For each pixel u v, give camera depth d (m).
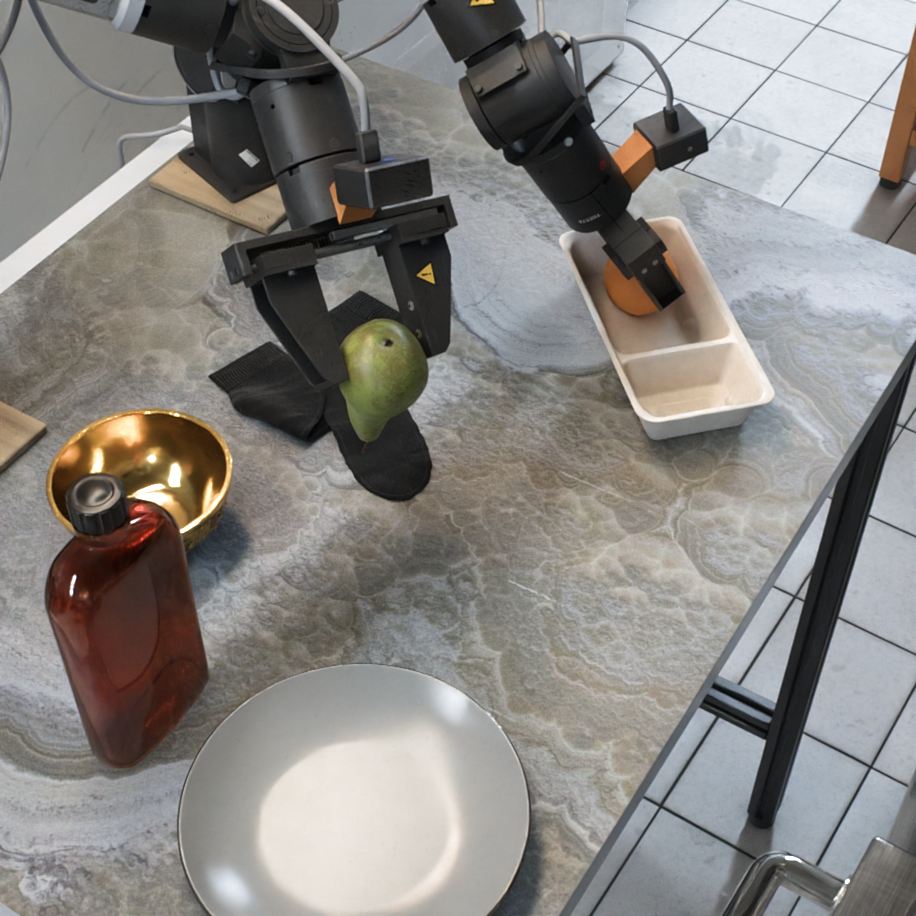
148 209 1.342
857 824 1.924
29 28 1.795
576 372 1.203
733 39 3.155
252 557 1.075
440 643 1.025
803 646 1.646
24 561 1.072
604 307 1.254
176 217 1.335
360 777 0.946
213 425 1.163
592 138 1.110
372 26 2.250
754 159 2.874
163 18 0.892
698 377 1.185
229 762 0.942
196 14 0.895
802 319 1.245
